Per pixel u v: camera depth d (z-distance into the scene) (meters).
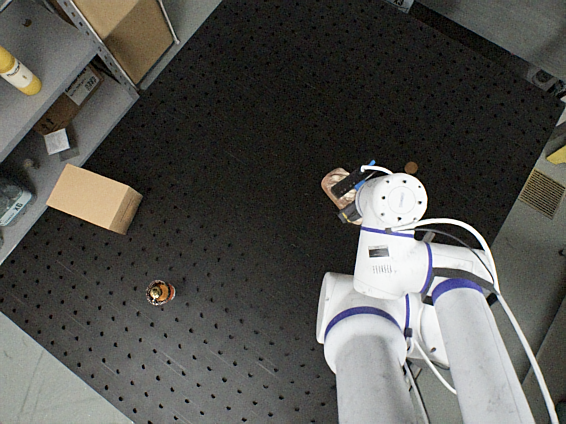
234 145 1.184
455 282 0.646
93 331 1.057
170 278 1.090
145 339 1.051
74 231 1.126
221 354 1.039
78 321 1.064
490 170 1.155
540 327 1.715
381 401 0.534
